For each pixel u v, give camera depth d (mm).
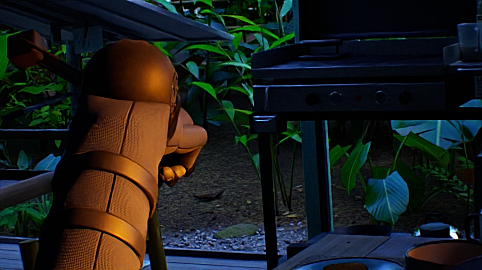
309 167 4836
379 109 3993
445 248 1305
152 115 816
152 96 830
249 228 6316
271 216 4274
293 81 4505
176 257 5146
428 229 4079
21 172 2844
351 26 4608
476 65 3815
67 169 781
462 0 4384
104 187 765
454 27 4406
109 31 4903
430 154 6106
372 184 5885
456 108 3881
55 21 4878
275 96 4172
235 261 4999
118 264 740
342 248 2111
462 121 5966
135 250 760
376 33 4557
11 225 6519
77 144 791
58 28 4913
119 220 756
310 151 4822
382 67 3963
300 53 4585
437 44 4328
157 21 4701
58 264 730
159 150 818
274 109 4182
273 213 4288
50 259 737
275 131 4137
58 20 4890
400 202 5723
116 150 784
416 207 6469
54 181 791
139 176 782
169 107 841
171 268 4958
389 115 3999
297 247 4335
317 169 4820
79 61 4869
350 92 4034
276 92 4167
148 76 827
